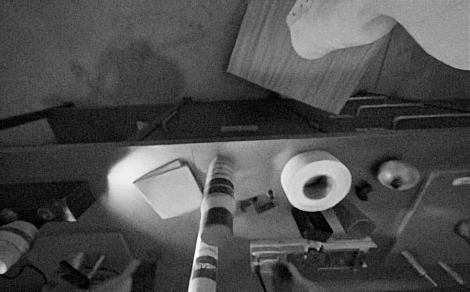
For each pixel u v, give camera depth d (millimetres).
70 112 1098
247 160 443
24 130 1321
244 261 620
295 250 540
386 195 504
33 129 1319
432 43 211
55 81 1179
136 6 1017
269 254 543
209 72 1178
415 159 453
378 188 492
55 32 1062
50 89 1200
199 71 1174
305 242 549
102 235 529
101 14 1029
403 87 1251
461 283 562
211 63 1155
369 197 506
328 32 345
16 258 320
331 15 320
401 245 581
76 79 1177
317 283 691
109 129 1151
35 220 370
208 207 289
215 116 776
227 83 1211
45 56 1115
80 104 1248
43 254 560
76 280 487
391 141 429
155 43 1099
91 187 467
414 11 189
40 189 427
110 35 1075
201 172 455
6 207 398
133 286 98
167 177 447
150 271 104
